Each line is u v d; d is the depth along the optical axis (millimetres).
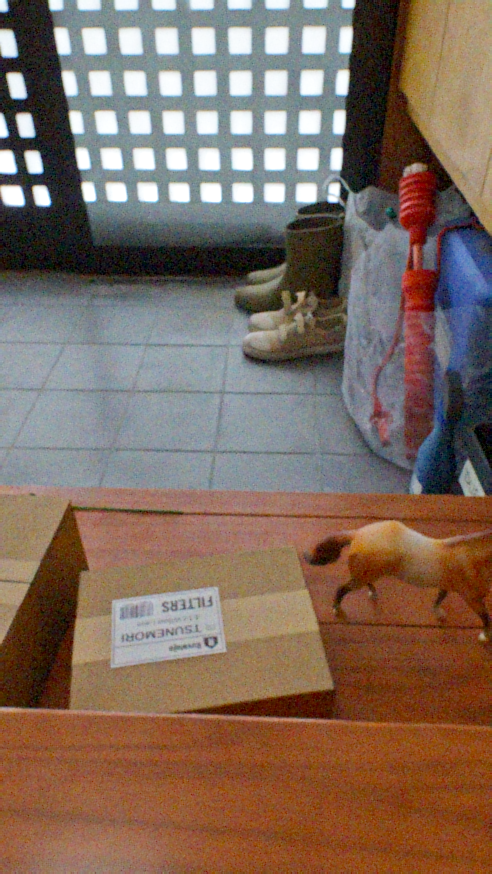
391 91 1471
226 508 803
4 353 1492
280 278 1600
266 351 1438
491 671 623
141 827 338
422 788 352
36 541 604
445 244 1159
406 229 1208
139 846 331
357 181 1624
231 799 348
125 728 380
